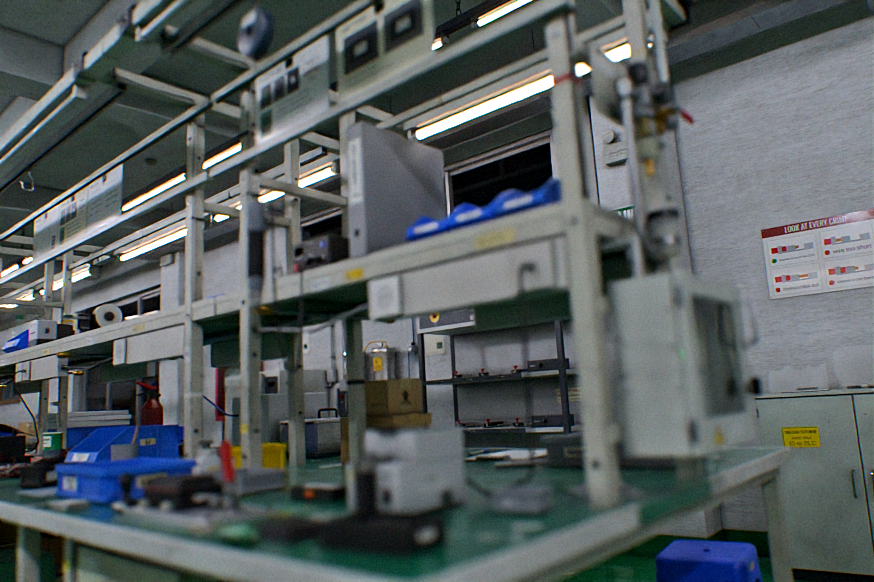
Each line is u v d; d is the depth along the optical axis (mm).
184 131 5084
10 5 3859
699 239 4111
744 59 4024
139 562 1147
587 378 1077
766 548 3677
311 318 1877
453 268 1289
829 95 3690
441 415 5359
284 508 1226
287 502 1304
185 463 1534
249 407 1704
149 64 4084
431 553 796
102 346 2818
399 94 5340
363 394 2007
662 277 1066
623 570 3612
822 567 3105
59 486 1563
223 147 5147
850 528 3045
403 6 1439
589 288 1091
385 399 2024
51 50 4275
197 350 1940
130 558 1182
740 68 4035
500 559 759
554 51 1179
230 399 6275
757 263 3870
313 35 1631
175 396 7706
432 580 673
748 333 3867
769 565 3503
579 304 1100
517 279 1175
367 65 1500
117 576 1189
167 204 7759
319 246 1644
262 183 1852
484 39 1262
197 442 1895
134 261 9385
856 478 3050
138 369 2946
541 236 1165
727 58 4094
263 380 6013
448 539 872
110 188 2399
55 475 1836
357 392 1990
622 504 1067
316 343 6497
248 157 1774
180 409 7682
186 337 1948
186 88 5004
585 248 1102
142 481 1465
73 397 10485
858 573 3005
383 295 1397
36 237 2899
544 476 1505
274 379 5926
